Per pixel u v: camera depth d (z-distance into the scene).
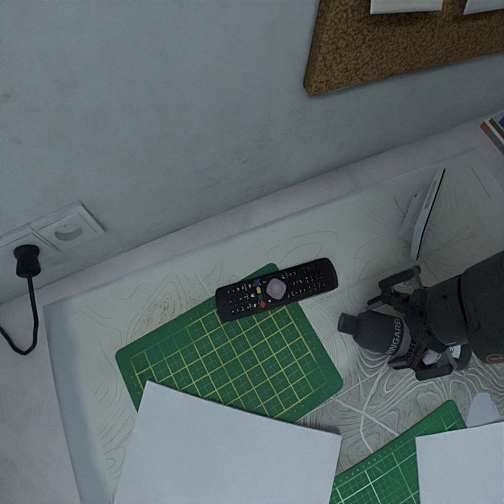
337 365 0.455
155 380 0.439
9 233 0.349
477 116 0.675
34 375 0.434
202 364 0.451
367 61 0.339
